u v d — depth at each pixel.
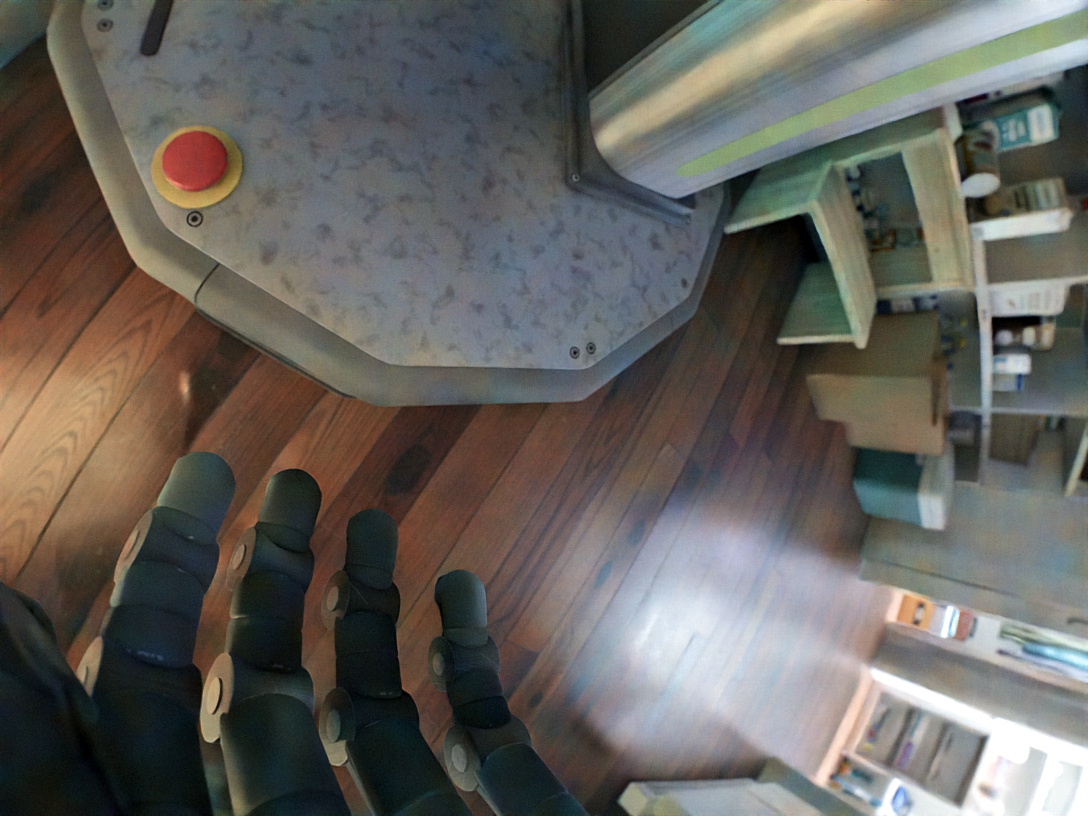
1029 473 1.096
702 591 0.825
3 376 0.258
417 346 0.232
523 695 0.595
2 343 0.256
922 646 1.923
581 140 0.270
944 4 0.090
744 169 0.251
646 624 0.734
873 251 0.961
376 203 0.214
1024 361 0.815
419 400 0.240
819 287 0.937
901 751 1.814
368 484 0.465
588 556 0.644
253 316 0.188
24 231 0.258
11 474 0.264
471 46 0.234
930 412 0.792
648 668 0.752
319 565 0.437
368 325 0.217
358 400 0.456
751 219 0.737
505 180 0.254
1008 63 0.100
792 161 0.798
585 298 0.292
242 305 0.184
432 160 0.228
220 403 0.379
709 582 0.836
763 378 0.903
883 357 0.883
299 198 0.192
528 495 0.580
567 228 0.281
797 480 1.043
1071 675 1.318
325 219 0.200
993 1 0.078
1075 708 1.108
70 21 0.115
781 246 0.947
